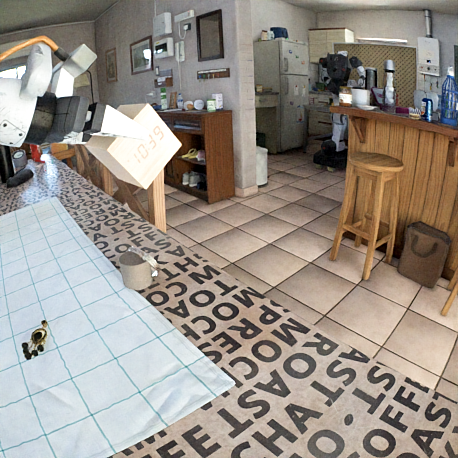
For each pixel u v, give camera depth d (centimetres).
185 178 292.3
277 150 432.5
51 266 48.2
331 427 22.1
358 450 19.2
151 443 21.6
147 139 36.1
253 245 205.0
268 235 216.4
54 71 29.5
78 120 27.1
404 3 306.6
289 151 444.9
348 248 194.5
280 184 312.0
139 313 38.0
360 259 181.7
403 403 22.5
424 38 325.5
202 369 29.8
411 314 131.8
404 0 293.2
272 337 33.5
